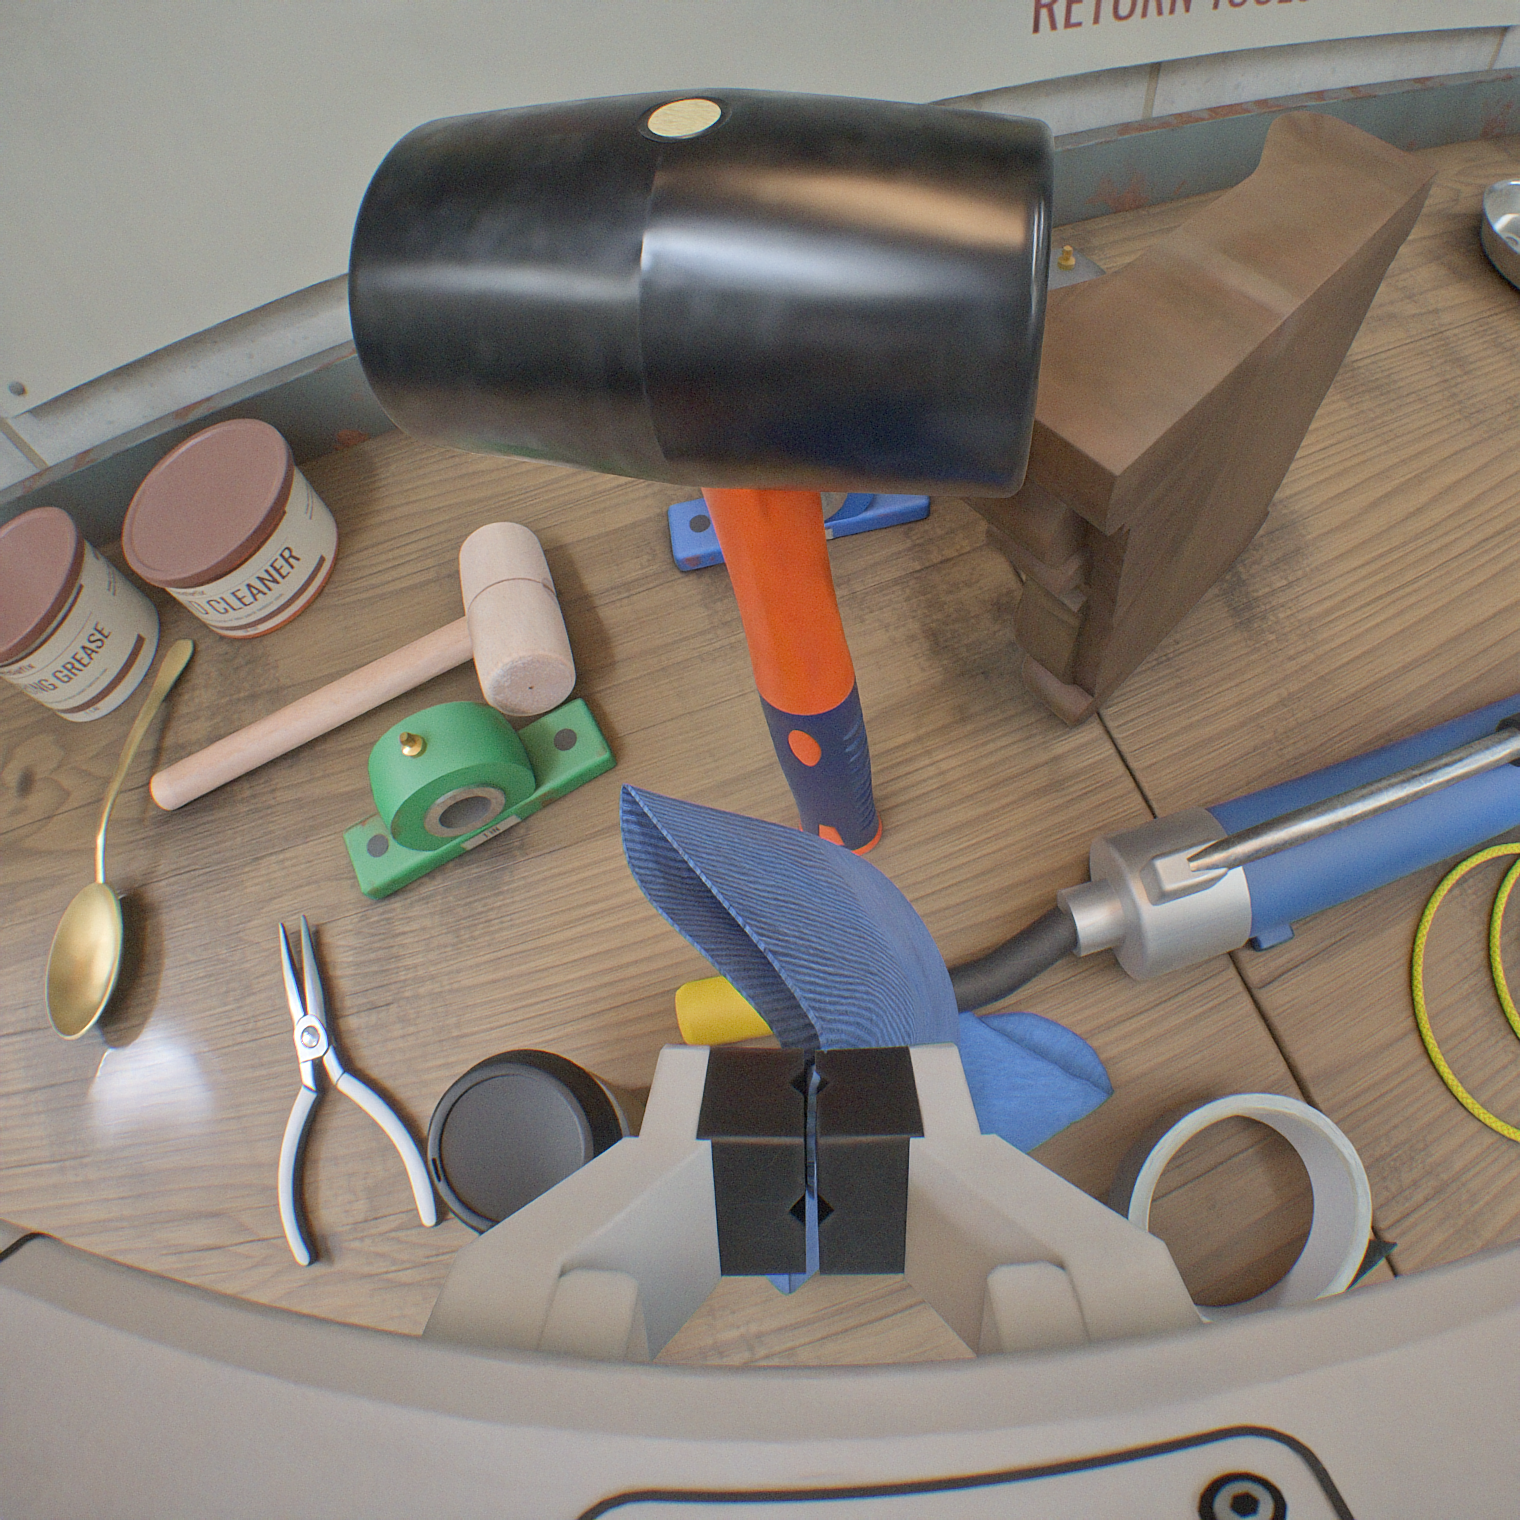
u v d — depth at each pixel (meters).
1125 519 0.260
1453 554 0.472
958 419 0.128
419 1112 0.332
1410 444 0.520
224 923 0.378
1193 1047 0.340
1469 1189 0.290
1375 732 0.416
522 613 0.414
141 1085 0.328
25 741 0.436
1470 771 0.315
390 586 0.492
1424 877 0.372
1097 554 0.301
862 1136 0.071
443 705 0.374
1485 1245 0.274
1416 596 0.458
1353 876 0.329
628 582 0.487
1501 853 0.370
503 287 0.127
